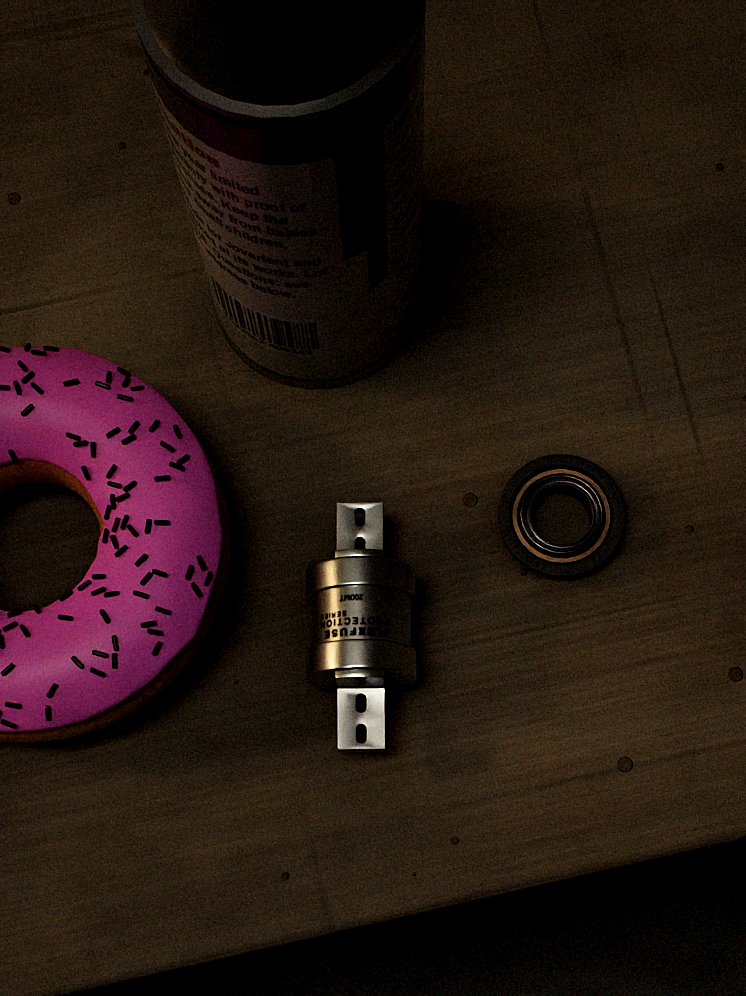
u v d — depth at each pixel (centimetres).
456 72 42.5
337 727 37.6
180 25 27.8
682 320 41.1
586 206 41.7
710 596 39.8
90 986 38.4
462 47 42.6
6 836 39.0
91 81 42.5
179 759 39.2
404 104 30.2
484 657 39.6
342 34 27.6
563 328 41.1
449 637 39.7
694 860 128.6
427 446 40.6
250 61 27.7
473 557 40.1
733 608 39.8
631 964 127.2
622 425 40.6
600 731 39.2
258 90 28.1
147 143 42.2
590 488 39.6
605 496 39.7
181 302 41.4
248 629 39.8
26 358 37.8
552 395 40.8
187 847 38.9
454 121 42.2
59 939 38.5
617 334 41.1
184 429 37.7
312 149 29.5
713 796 38.9
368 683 37.4
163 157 42.1
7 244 41.7
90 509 40.4
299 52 27.6
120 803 39.1
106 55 42.7
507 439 40.6
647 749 39.2
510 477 40.4
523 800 39.0
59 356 38.0
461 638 39.7
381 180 31.9
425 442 40.6
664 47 42.5
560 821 38.9
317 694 39.5
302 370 39.8
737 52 42.5
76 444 37.2
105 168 42.1
